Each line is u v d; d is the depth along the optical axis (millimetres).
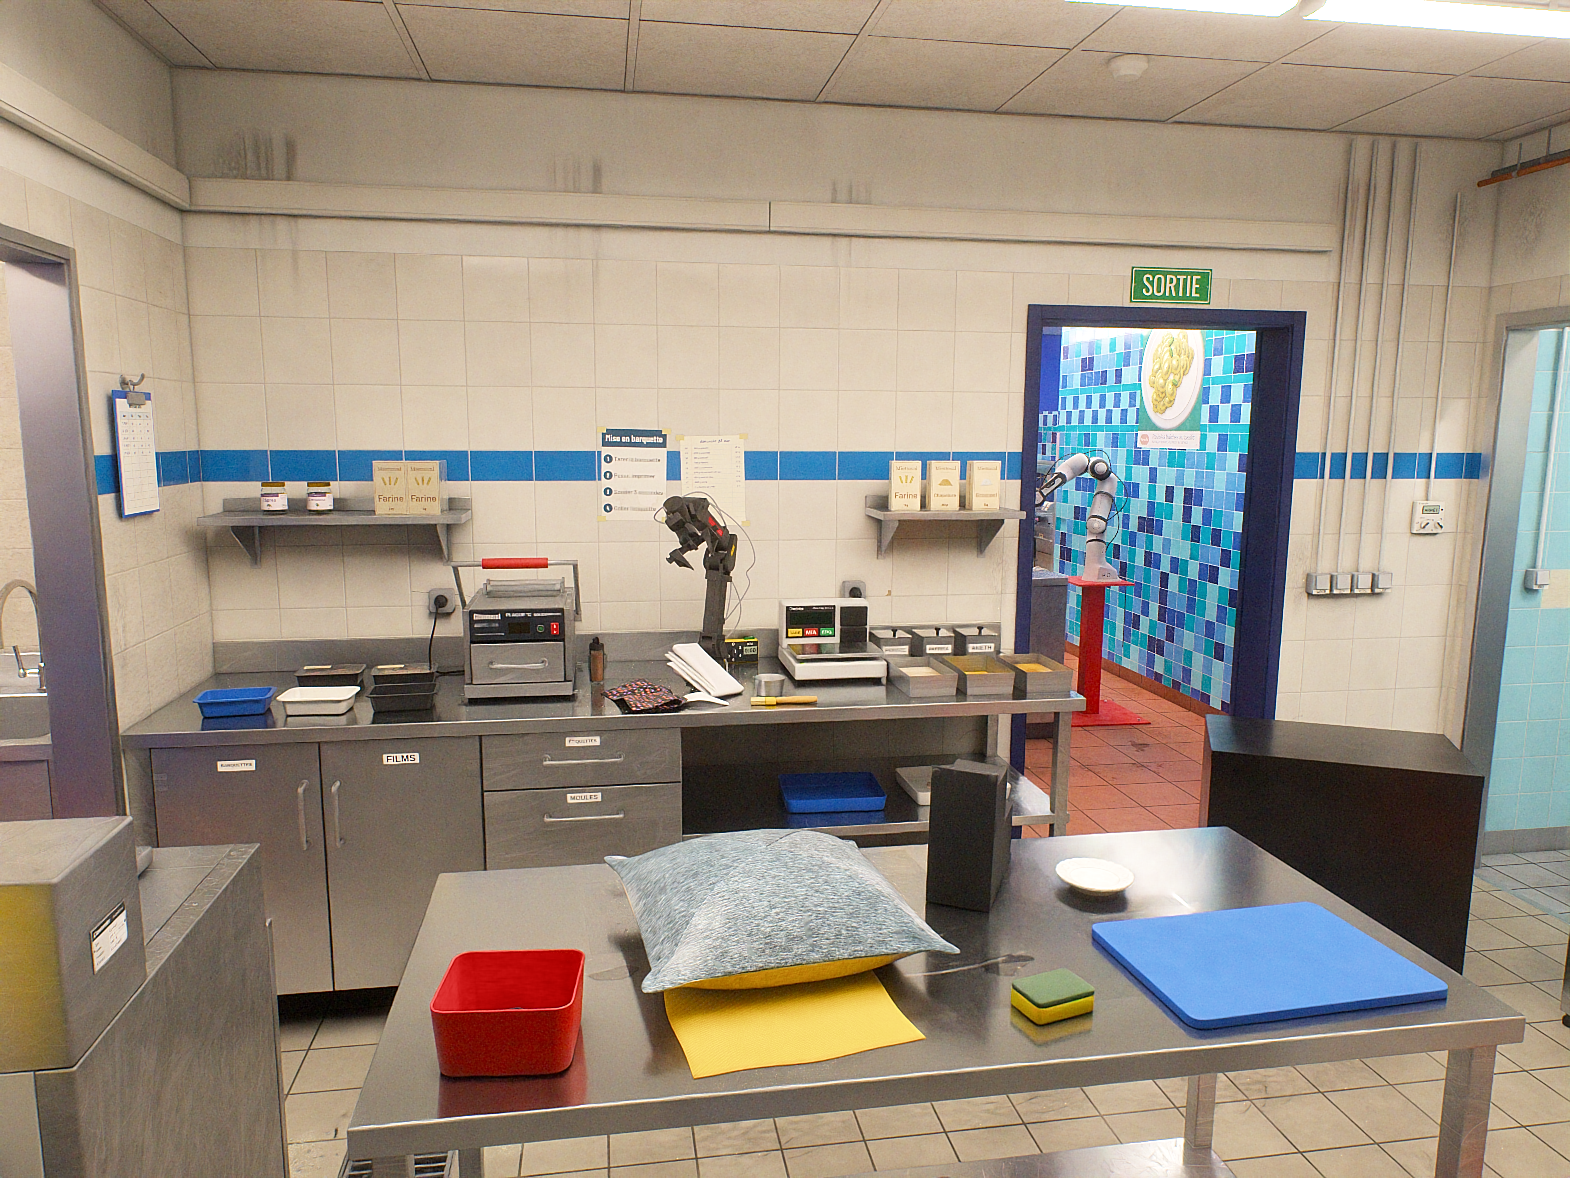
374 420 3332
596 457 3460
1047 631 5698
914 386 3597
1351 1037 1380
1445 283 3860
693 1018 1402
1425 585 4034
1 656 3244
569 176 3318
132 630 2776
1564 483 4067
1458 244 3845
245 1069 1640
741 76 3153
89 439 2537
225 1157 1548
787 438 3553
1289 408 3821
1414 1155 2488
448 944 1602
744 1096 1251
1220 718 3563
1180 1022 1401
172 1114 1365
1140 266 3663
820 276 3491
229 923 1583
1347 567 3969
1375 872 3104
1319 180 3722
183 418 3143
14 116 2200
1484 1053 1444
